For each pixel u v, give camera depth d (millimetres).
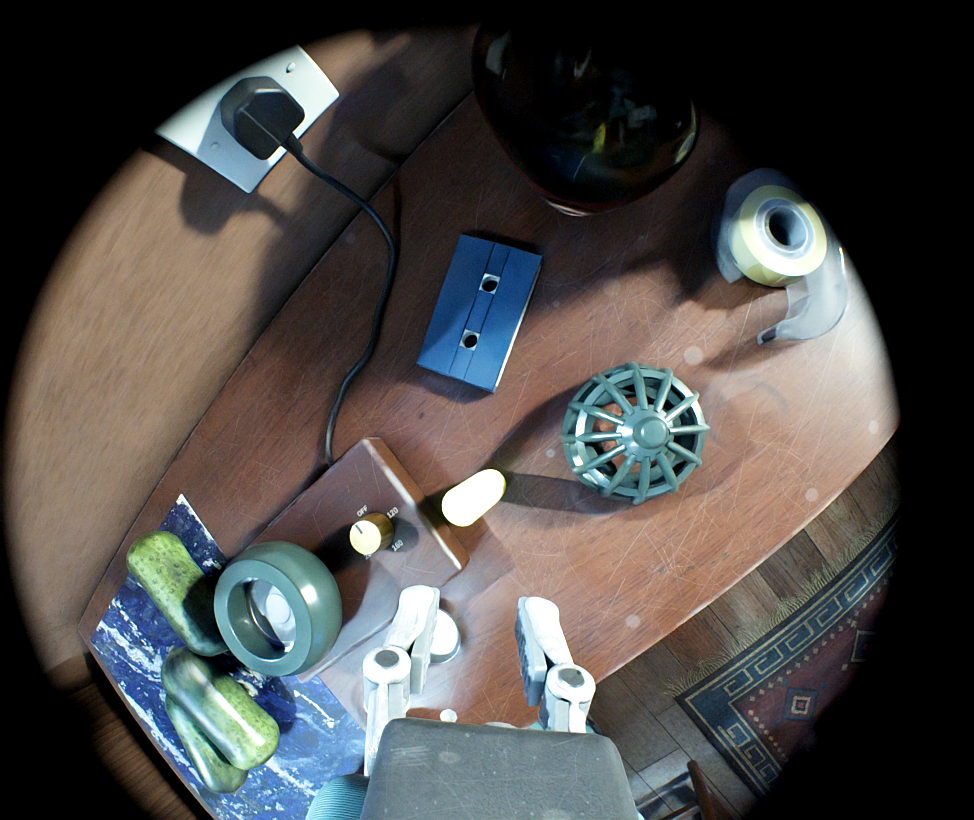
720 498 265
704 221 249
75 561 396
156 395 321
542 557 302
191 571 366
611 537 288
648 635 287
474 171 286
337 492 303
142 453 362
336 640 289
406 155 307
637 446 229
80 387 254
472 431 307
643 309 266
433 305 305
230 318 319
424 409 315
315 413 341
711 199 245
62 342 217
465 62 258
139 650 441
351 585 308
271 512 364
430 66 245
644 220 259
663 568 280
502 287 278
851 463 238
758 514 259
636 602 287
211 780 363
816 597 881
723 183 241
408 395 318
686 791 1014
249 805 422
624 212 262
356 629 311
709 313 255
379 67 222
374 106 248
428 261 302
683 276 257
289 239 298
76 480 316
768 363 248
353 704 363
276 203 263
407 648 111
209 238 247
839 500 851
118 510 396
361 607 307
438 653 332
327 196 289
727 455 261
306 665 273
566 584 300
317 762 383
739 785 970
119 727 656
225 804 435
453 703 335
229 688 358
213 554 388
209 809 449
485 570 315
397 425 323
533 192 277
